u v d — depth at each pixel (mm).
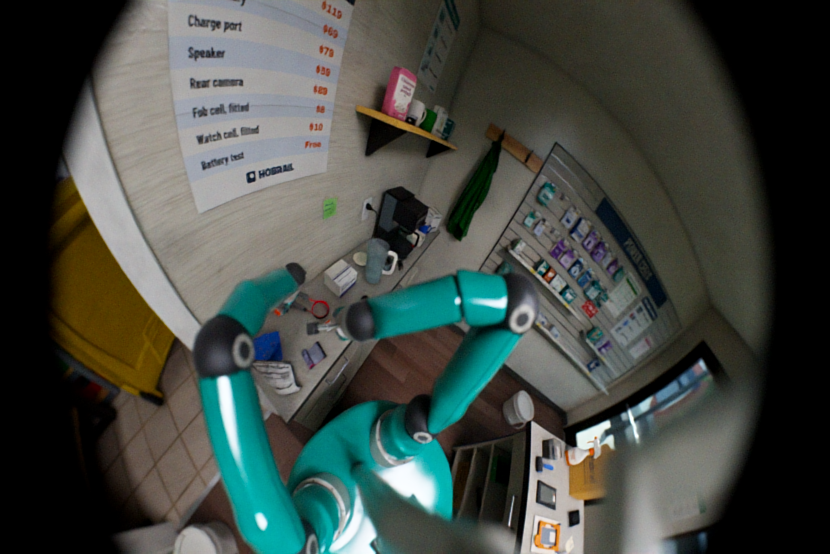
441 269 1853
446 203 1508
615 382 1254
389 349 1681
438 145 1165
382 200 1037
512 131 992
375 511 104
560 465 566
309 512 207
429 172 1445
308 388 499
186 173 161
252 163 293
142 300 381
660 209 544
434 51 585
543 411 1840
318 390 627
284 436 887
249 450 133
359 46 335
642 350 938
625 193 703
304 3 156
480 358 261
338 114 443
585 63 426
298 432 949
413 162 1129
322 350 590
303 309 648
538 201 1109
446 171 1374
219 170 226
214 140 186
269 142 306
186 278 231
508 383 1951
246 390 157
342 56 321
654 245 657
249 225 366
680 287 549
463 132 1161
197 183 190
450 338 2067
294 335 582
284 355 522
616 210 783
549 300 1392
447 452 1246
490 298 230
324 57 284
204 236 250
